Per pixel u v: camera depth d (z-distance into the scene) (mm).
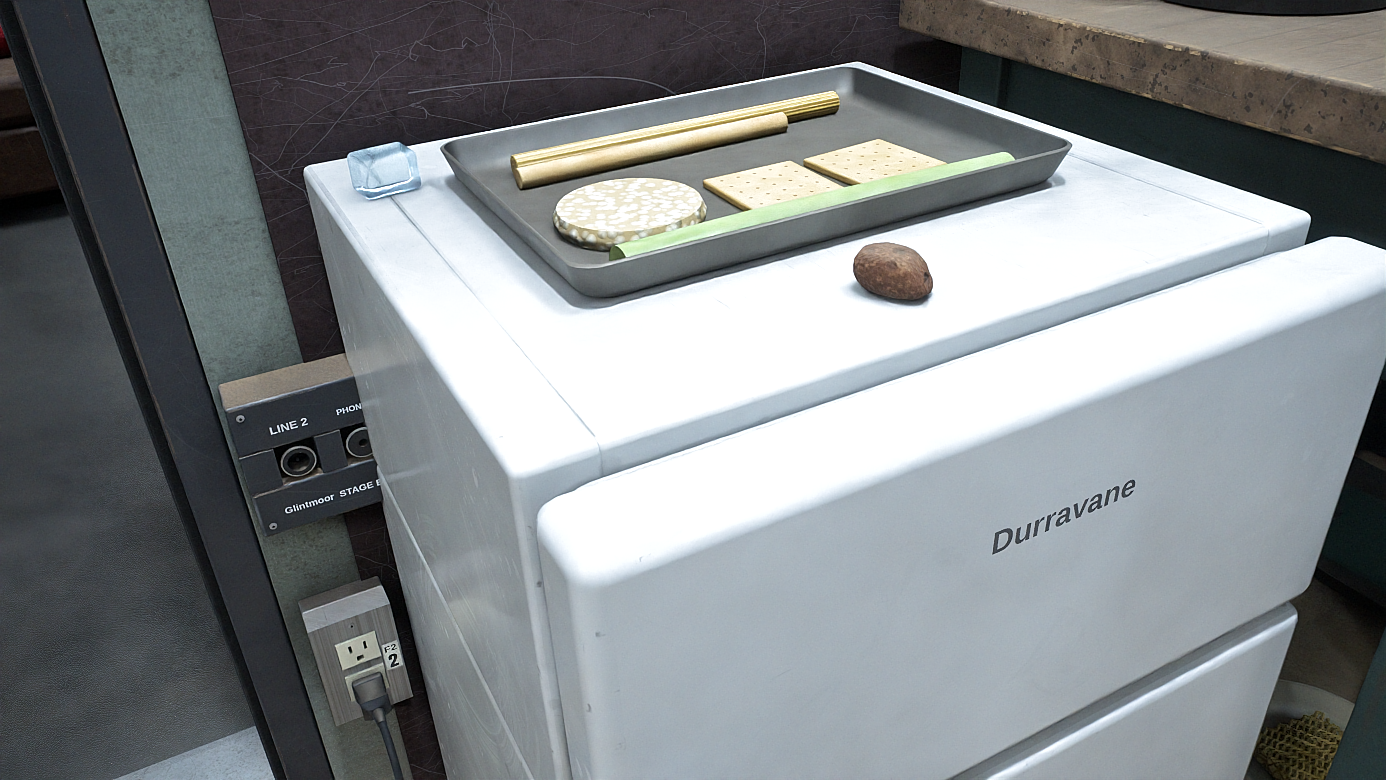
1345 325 538
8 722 1426
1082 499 495
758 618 422
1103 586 539
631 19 833
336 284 750
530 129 718
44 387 2217
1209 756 701
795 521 407
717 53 882
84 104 687
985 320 506
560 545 385
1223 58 666
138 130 709
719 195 644
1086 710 609
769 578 415
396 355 591
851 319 509
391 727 1041
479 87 800
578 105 844
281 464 815
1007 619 510
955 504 450
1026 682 545
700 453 425
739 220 573
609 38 832
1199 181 644
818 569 427
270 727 974
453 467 526
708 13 862
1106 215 605
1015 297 522
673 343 496
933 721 519
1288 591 646
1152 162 676
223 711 1426
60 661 1521
